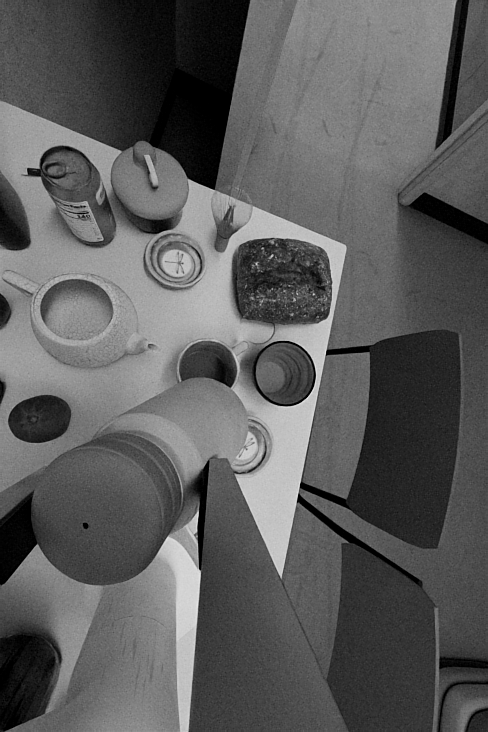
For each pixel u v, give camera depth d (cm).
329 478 126.1
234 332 45.1
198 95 126.3
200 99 127.7
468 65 154.4
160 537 6.8
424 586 132.0
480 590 139.5
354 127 152.5
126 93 82.2
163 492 7.0
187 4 98.8
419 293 150.9
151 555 6.8
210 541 5.9
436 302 153.2
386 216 151.2
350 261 142.1
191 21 102.9
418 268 152.7
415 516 47.9
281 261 39.0
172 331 42.7
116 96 77.0
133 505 6.5
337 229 142.3
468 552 140.2
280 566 42.8
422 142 164.1
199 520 6.8
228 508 7.0
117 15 66.9
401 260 150.4
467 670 125.1
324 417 128.8
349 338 136.9
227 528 6.2
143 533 6.6
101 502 6.6
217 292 45.2
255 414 44.5
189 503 9.1
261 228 48.4
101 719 15.1
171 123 126.2
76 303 39.0
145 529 6.6
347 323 137.5
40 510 6.9
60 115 57.2
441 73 174.9
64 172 30.5
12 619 34.1
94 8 58.2
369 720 46.7
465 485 144.3
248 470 41.7
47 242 39.7
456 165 129.5
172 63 113.1
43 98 51.5
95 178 31.8
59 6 49.2
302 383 41.6
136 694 16.4
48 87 51.9
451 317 154.7
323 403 129.5
